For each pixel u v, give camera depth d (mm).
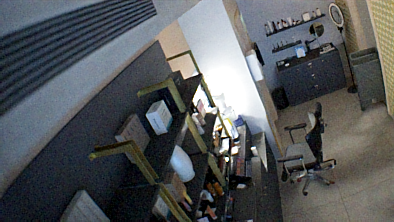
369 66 4141
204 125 2471
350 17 4653
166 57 2753
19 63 386
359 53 4642
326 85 5390
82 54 599
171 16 1403
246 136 3552
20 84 372
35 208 681
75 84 549
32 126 376
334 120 4556
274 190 3042
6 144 297
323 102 5247
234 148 3207
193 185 1705
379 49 3695
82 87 572
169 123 1814
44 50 468
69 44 566
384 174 2953
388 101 3905
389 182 2789
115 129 1489
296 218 2888
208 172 2220
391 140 3467
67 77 529
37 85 425
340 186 3116
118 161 1384
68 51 558
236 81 3726
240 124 3761
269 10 5429
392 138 3494
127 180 1310
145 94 2026
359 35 4648
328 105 5076
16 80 371
